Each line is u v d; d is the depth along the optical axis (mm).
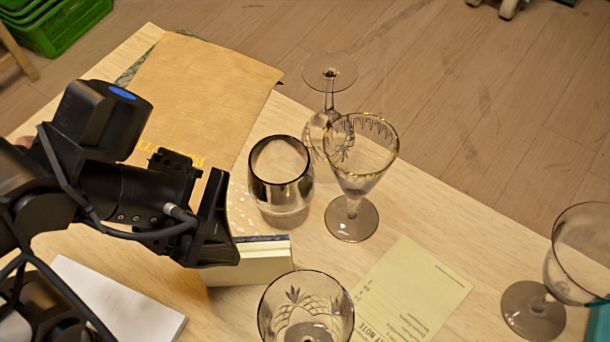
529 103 1865
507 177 1706
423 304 618
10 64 1911
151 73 835
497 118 1835
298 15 2165
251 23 2152
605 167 1709
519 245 653
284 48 2066
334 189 708
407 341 596
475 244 656
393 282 634
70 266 651
